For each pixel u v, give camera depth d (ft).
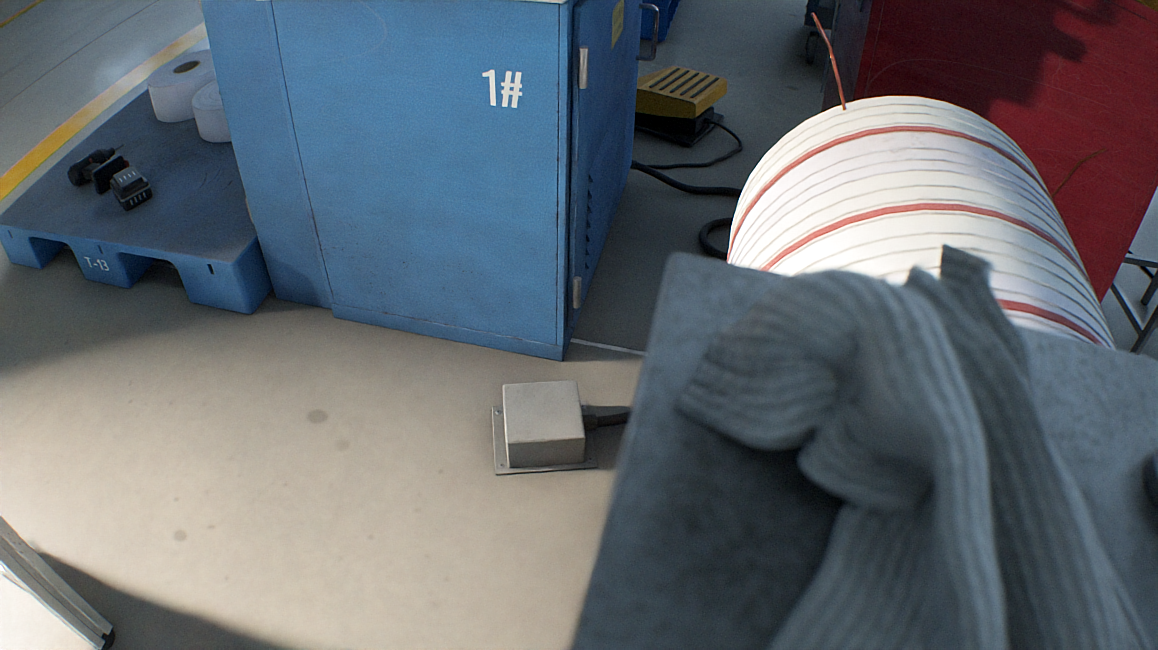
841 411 0.576
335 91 3.331
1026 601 0.437
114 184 4.733
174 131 5.604
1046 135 3.083
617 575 0.529
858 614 0.487
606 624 0.500
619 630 0.497
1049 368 0.677
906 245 1.722
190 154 5.274
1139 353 4.121
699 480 0.590
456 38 2.991
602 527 0.564
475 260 3.898
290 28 3.116
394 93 3.269
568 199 3.534
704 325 0.721
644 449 0.613
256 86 3.484
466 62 3.068
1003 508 0.492
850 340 0.538
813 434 0.568
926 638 0.449
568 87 3.060
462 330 4.314
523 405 3.756
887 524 0.532
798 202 2.177
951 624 0.414
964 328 0.540
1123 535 0.518
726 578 0.525
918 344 0.492
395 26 3.007
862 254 1.785
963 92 3.122
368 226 3.918
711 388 0.648
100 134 5.728
